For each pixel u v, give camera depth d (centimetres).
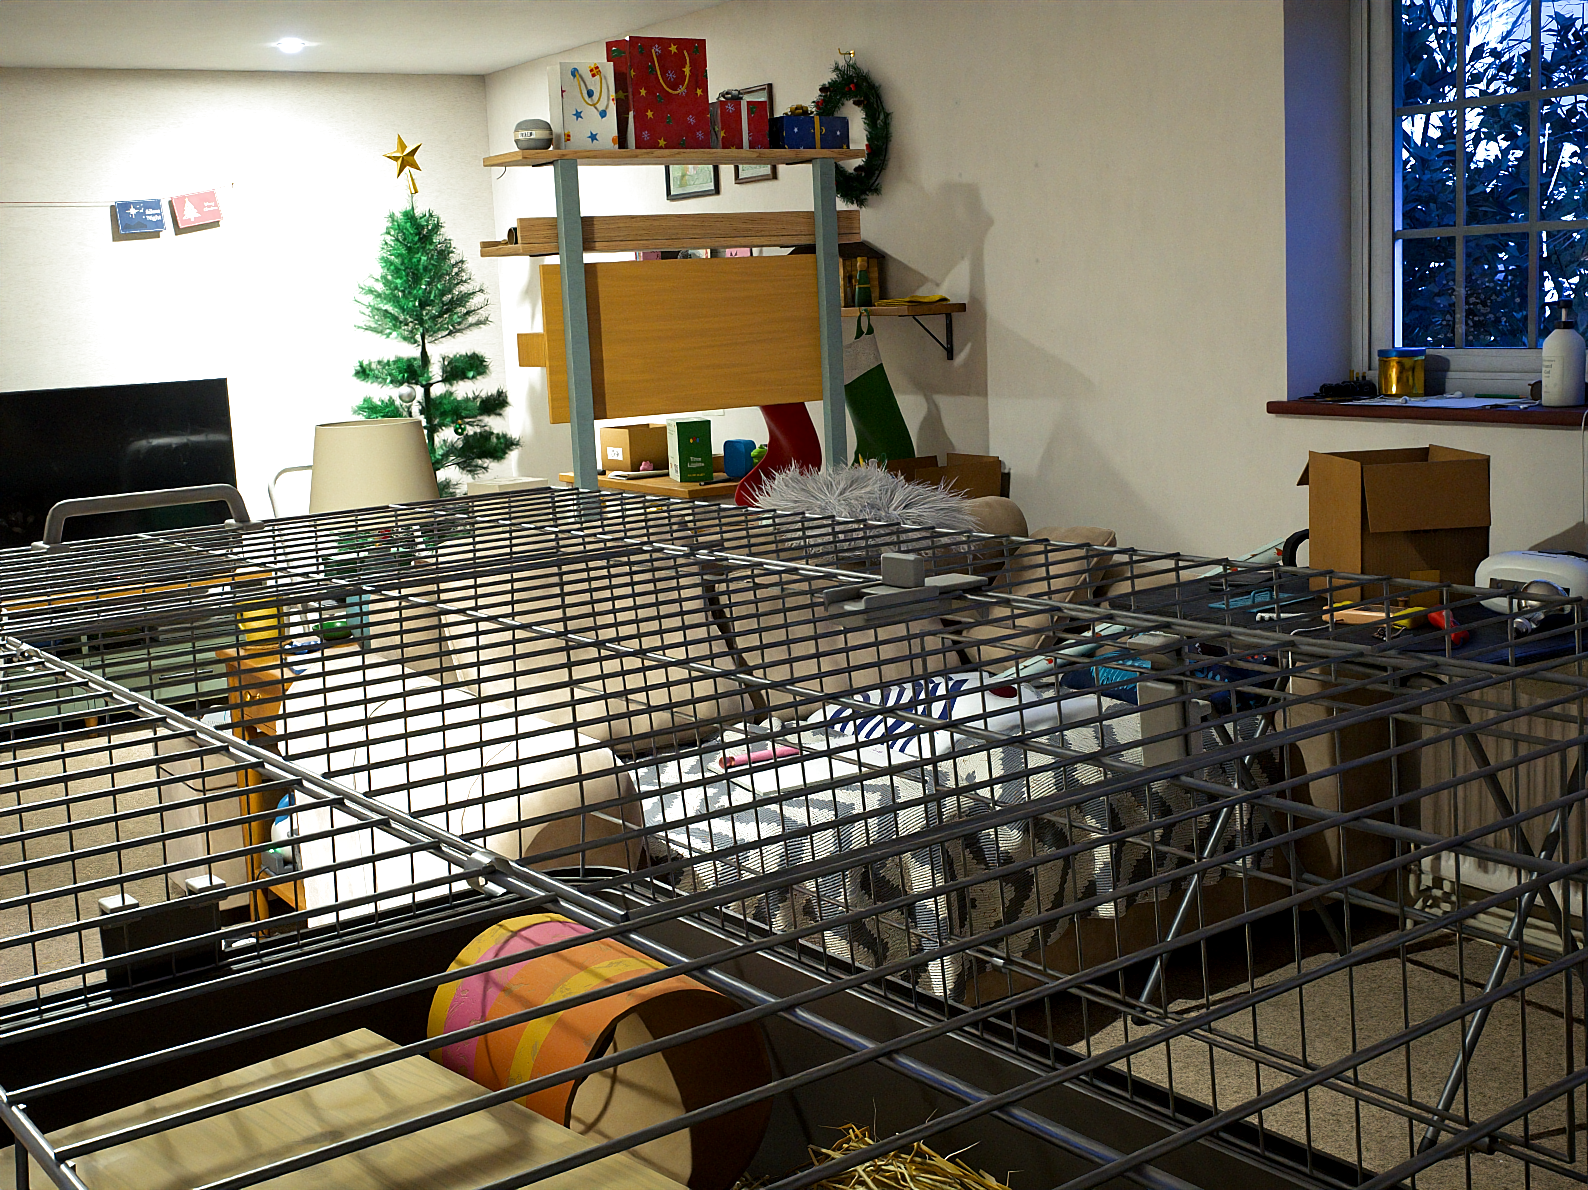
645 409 378.6
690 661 65.5
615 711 328.9
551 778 260.1
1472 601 69.6
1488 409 334.4
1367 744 351.4
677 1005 117.3
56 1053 113.9
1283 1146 88.7
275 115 635.7
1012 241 442.2
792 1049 115.8
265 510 649.0
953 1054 104.6
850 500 375.6
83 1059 114.7
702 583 82.6
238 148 630.2
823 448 521.1
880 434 463.4
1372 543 289.6
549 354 365.7
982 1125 102.2
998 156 442.5
